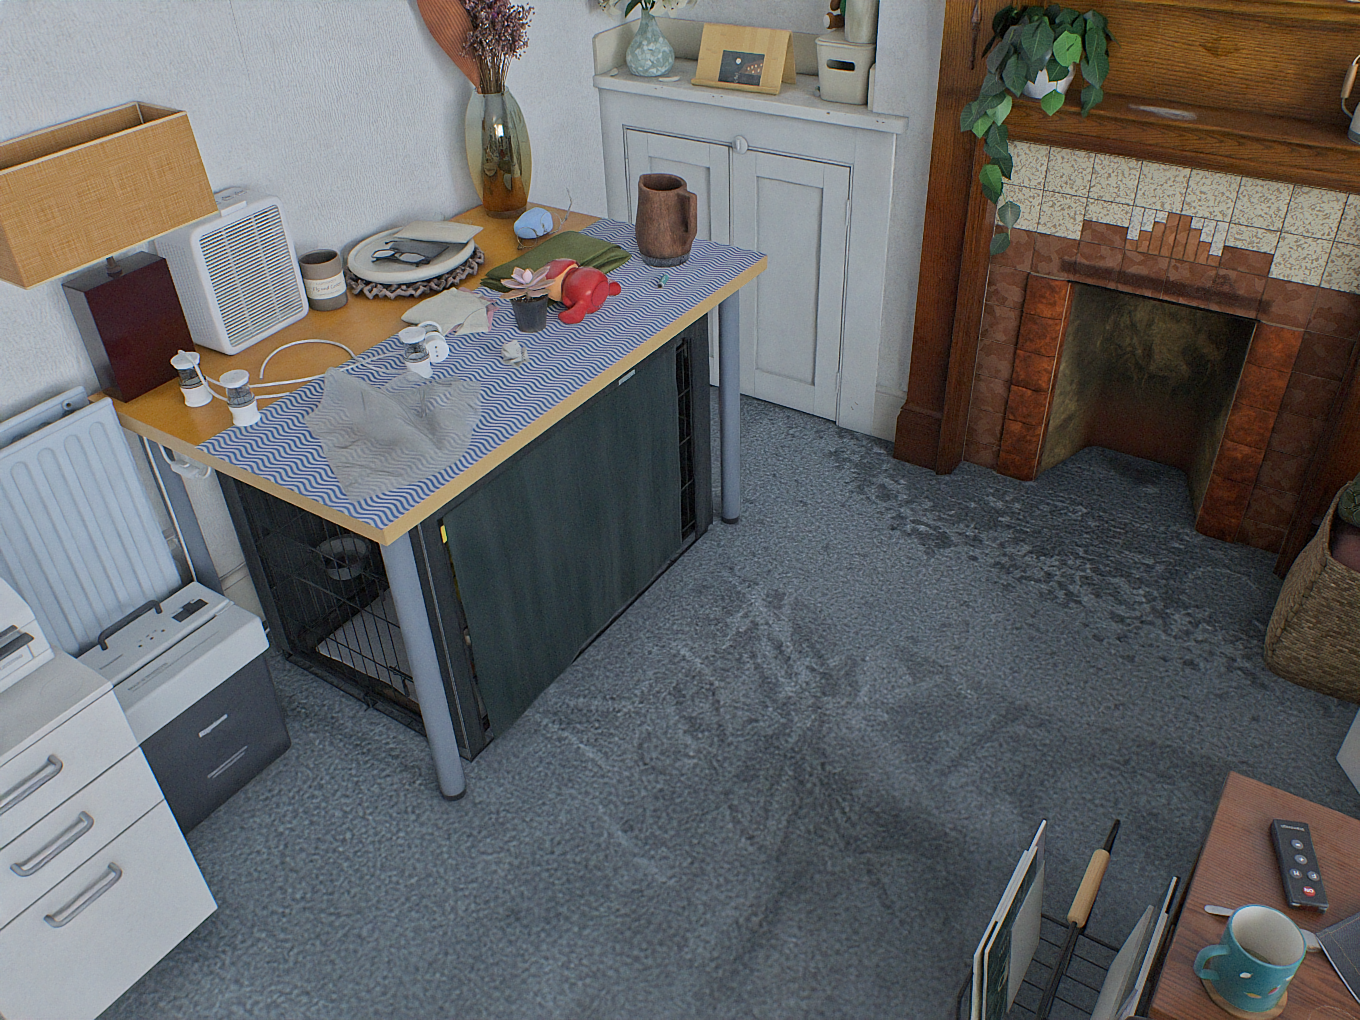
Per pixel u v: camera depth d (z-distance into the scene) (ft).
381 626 8.451
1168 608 8.393
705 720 7.647
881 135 8.890
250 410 6.378
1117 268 8.400
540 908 6.486
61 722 5.061
